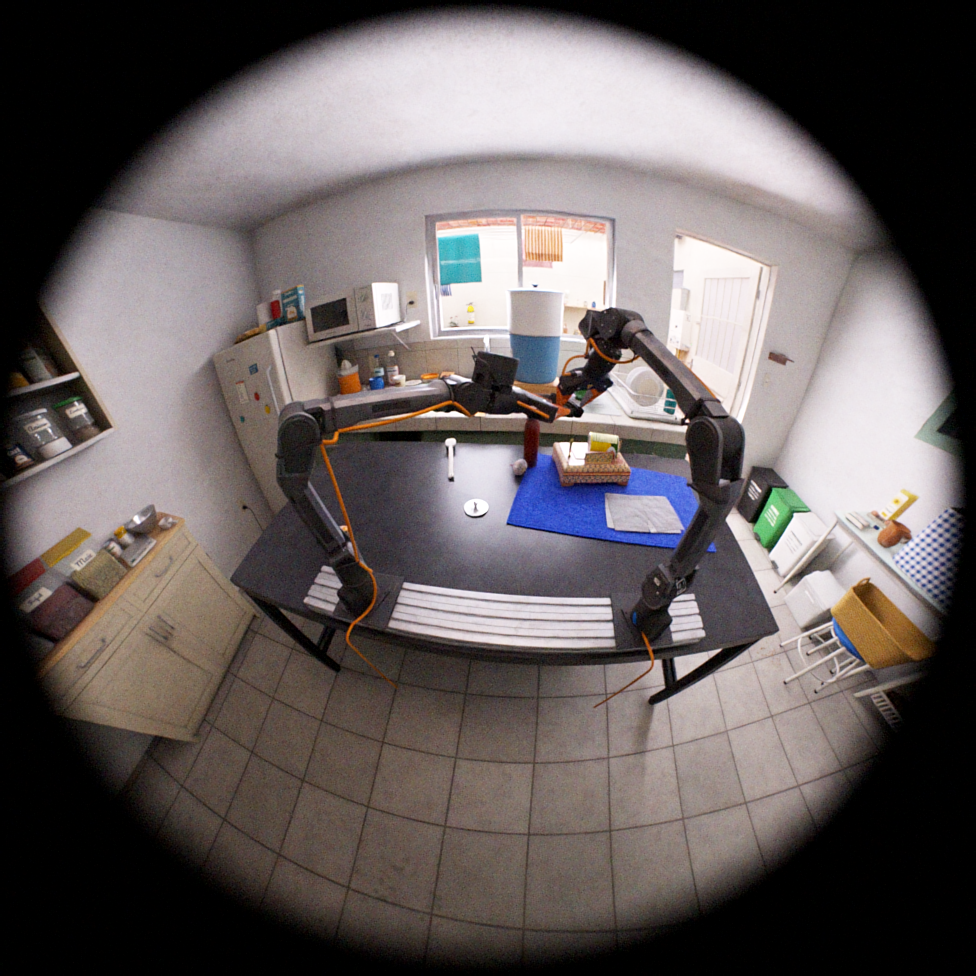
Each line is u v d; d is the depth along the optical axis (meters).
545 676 1.149
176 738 0.536
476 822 0.595
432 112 0.475
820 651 0.790
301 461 0.340
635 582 0.640
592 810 0.589
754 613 0.481
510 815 0.615
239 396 1.217
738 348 1.409
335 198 0.987
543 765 0.790
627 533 0.771
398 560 0.738
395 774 0.755
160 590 0.672
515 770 0.782
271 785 0.595
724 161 0.483
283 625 0.820
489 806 0.652
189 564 0.857
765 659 0.899
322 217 1.062
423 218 1.116
